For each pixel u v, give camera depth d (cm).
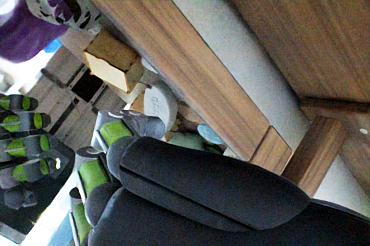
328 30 34.0
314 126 43.5
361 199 63.0
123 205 13.0
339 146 42.9
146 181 12.4
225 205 11.2
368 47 32.8
